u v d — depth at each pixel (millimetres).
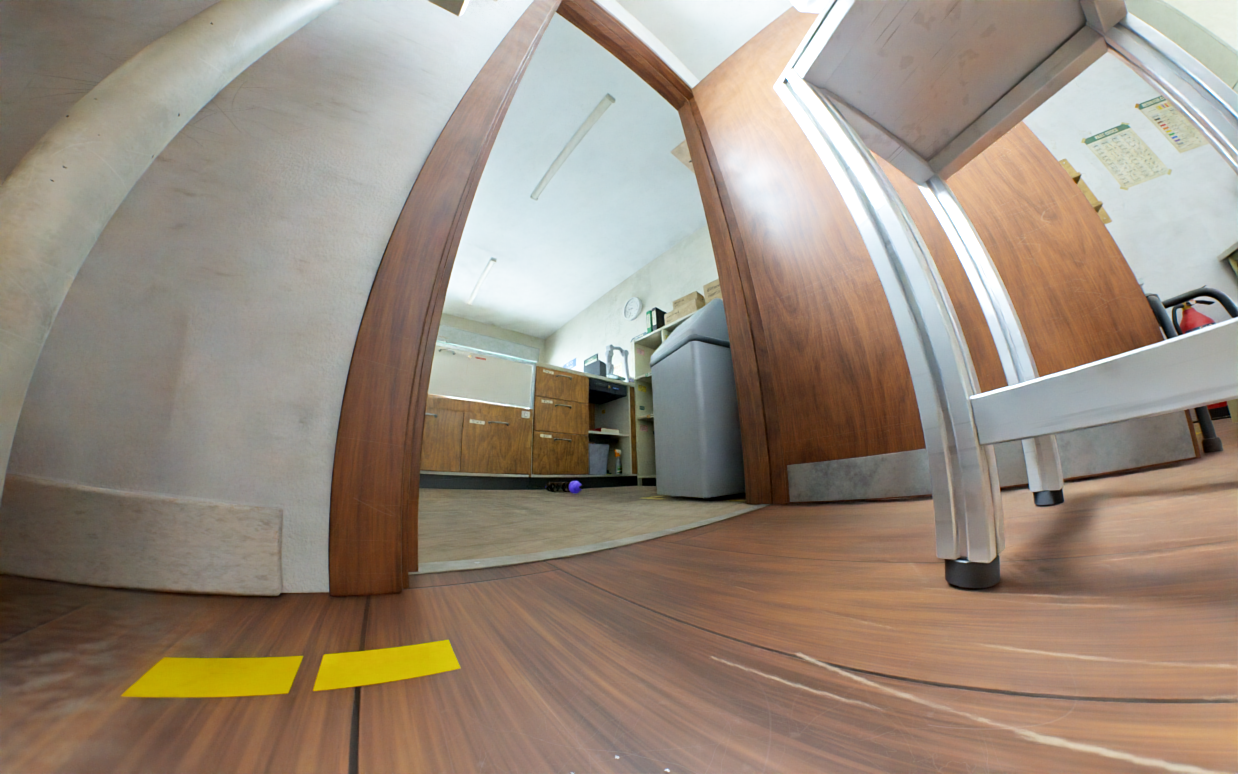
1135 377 56
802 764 59
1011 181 341
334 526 179
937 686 71
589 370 2835
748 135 928
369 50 245
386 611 164
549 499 1272
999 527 131
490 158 2098
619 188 2532
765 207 858
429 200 281
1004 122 219
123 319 91
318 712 64
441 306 328
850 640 124
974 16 135
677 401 1200
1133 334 190
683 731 84
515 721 88
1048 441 223
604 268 3730
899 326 203
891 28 190
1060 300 292
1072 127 616
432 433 1662
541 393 2222
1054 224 287
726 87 1036
